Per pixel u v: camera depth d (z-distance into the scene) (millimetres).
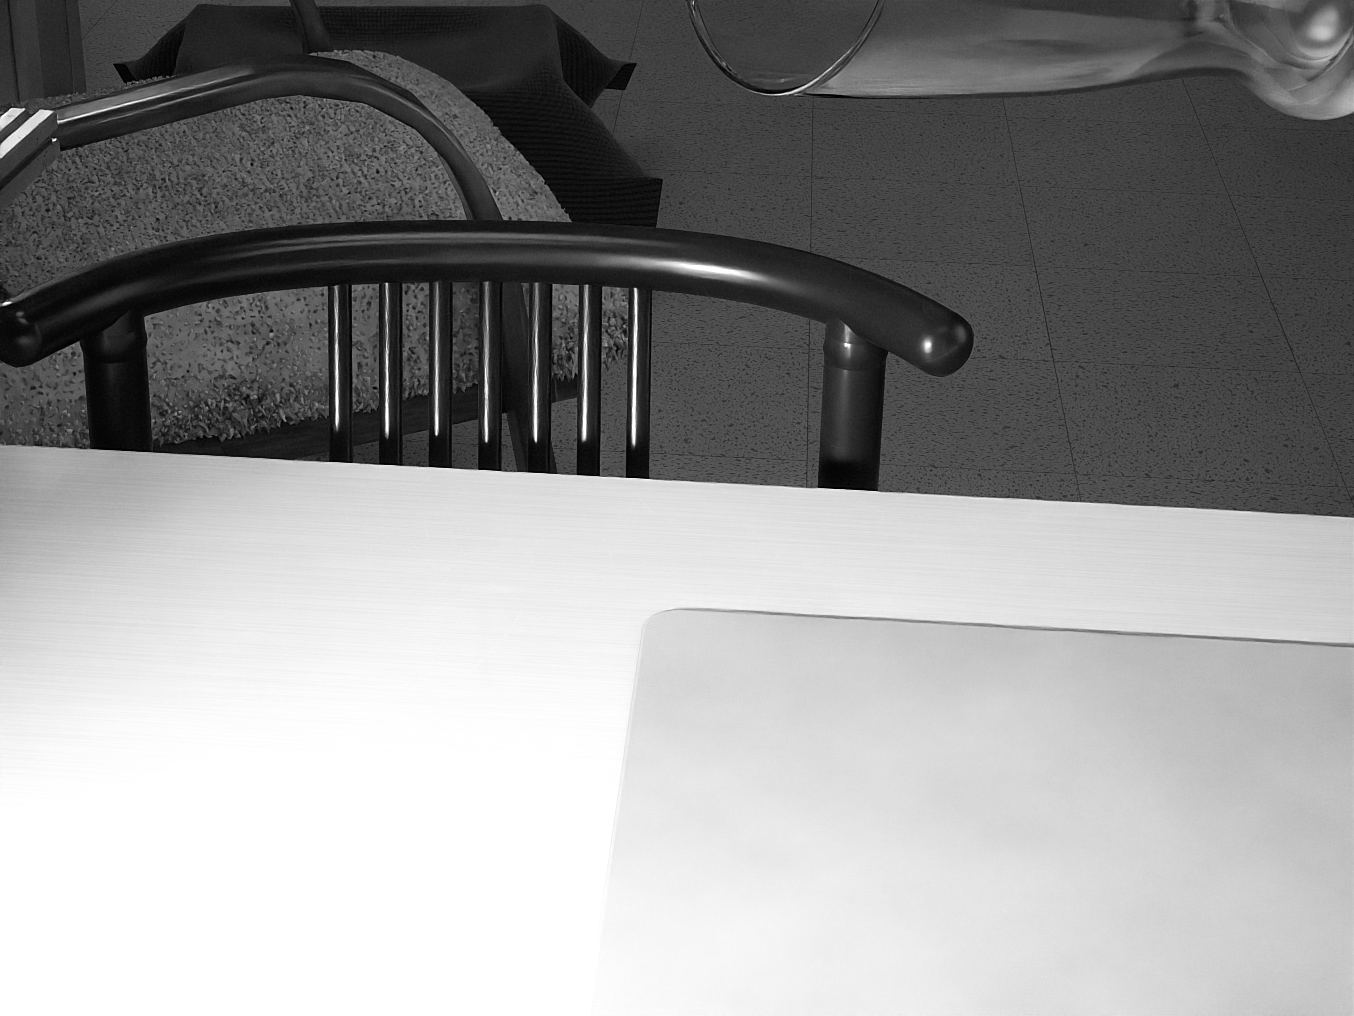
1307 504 2703
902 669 1005
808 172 3581
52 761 934
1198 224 3438
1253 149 3719
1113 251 3341
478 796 921
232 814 907
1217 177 3607
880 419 1234
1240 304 3191
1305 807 925
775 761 943
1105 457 2791
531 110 3165
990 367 2998
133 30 4091
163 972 826
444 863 884
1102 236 3389
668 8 4282
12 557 1071
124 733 952
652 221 3175
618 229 1249
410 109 1954
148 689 981
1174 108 3878
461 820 908
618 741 957
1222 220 3455
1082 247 3351
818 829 905
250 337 2047
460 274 1251
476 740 955
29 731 952
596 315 1260
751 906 863
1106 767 945
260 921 852
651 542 1098
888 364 2998
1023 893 874
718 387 2927
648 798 919
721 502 1134
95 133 1868
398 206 2152
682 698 981
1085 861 891
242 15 3420
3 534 1089
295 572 1066
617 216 3163
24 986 818
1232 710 984
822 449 1241
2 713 963
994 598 1062
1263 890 879
